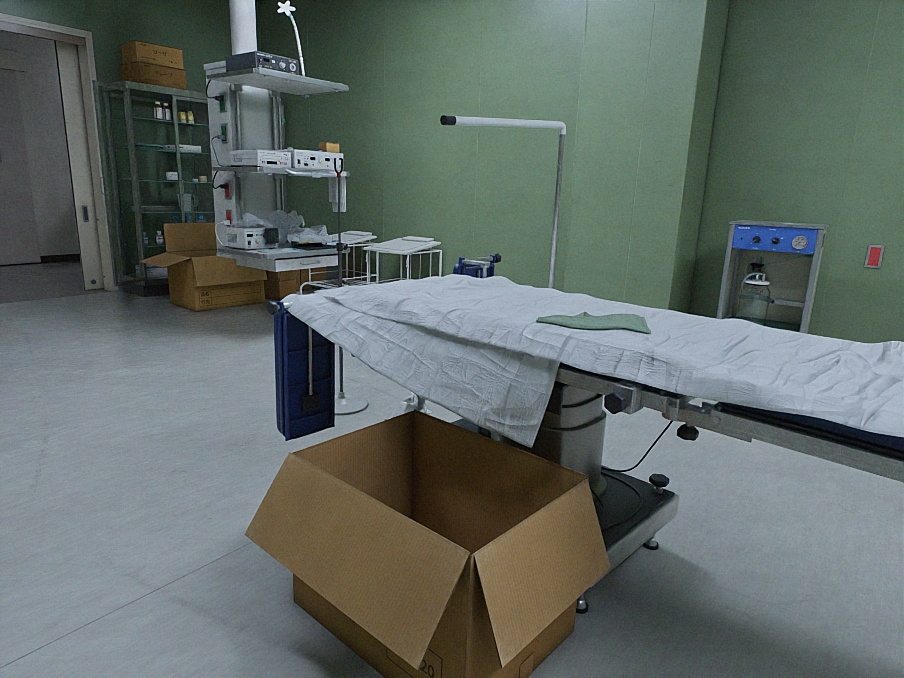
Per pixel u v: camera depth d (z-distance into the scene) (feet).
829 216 10.652
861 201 10.327
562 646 4.392
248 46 12.656
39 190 21.849
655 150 11.033
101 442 7.474
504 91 14.244
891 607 4.944
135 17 16.391
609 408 3.727
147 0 16.553
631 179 11.402
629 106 11.187
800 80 10.568
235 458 7.174
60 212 22.505
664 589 5.068
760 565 5.448
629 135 11.280
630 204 11.497
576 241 12.329
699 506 6.447
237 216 13.128
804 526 6.125
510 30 13.871
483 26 14.290
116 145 16.587
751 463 7.538
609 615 4.732
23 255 21.639
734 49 11.118
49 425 7.923
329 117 18.077
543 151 13.886
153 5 16.697
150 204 17.598
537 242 14.401
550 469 4.440
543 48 13.446
